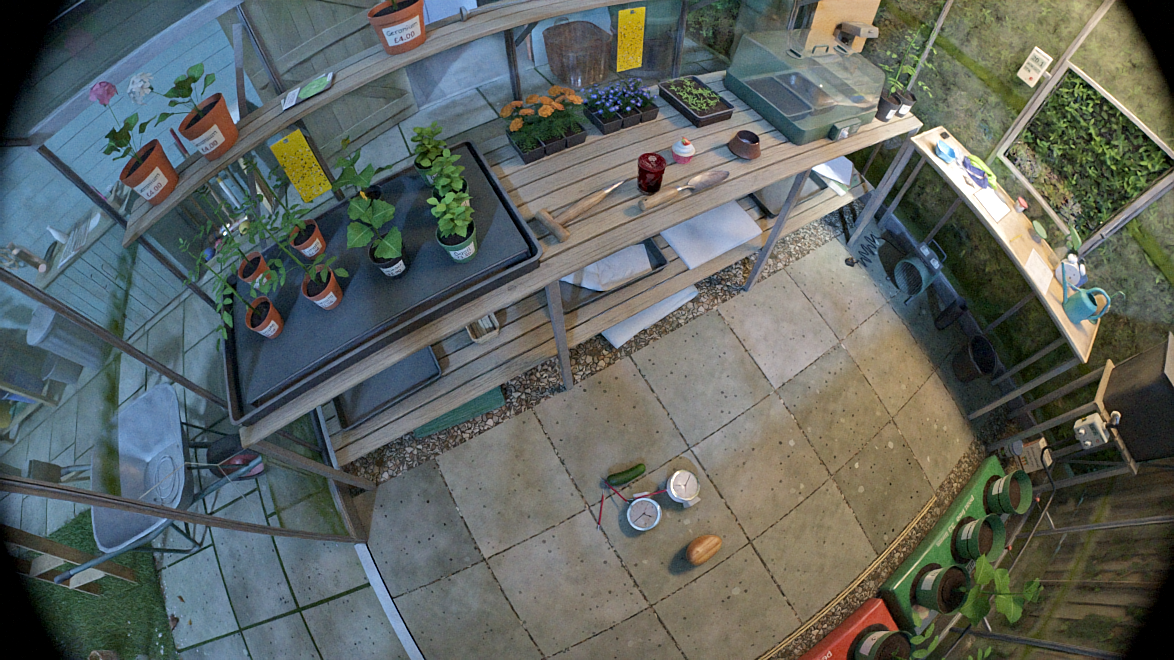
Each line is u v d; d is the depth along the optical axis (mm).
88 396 1661
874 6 1352
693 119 1276
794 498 1542
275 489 1532
